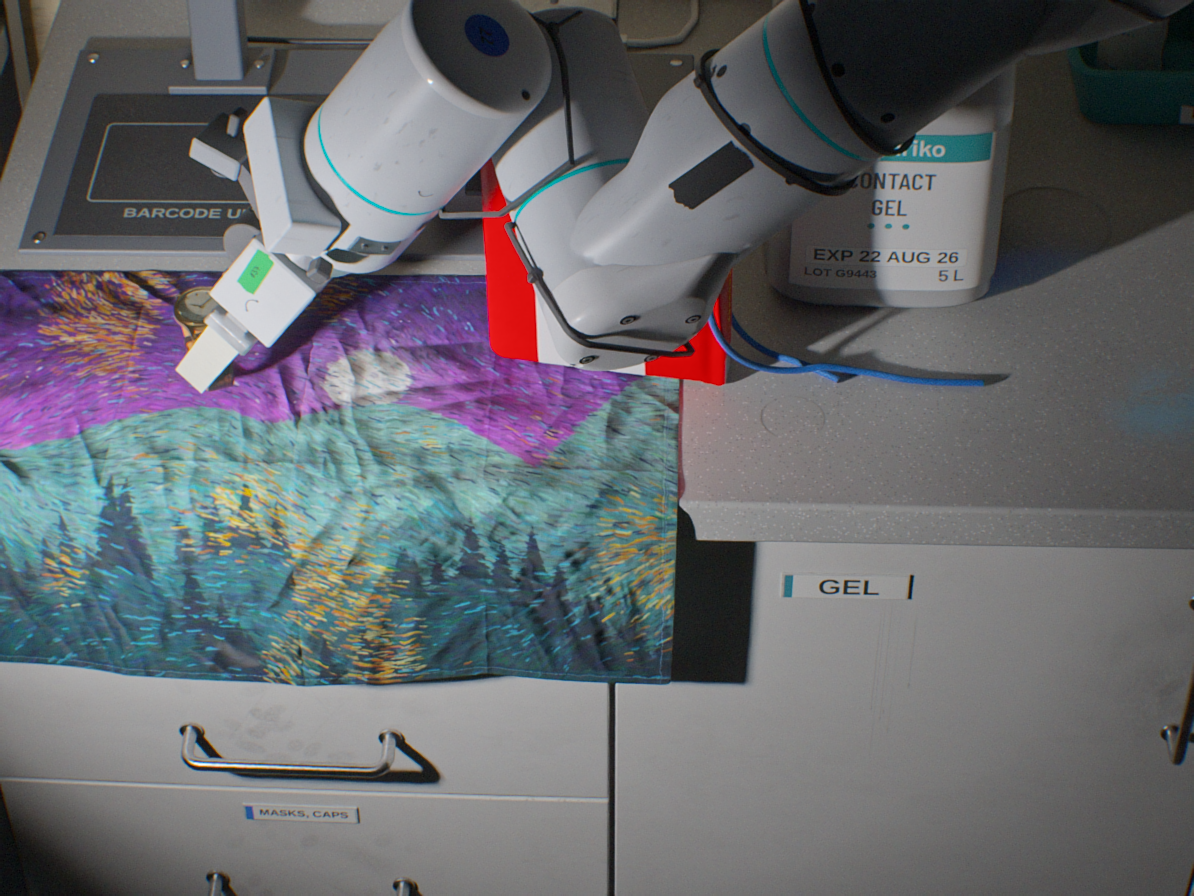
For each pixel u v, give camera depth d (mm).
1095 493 1793
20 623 1881
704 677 1941
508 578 1832
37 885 2144
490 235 1816
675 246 1552
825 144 1485
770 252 1919
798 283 1913
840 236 1879
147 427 1841
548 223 1597
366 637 1864
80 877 2133
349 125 1597
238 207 2006
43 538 1820
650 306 1571
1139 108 2076
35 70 2321
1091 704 1949
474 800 2045
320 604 1845
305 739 2003
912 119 1472
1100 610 1881
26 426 1842
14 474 1805
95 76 2135
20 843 2107
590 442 1829
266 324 1734
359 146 1596
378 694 1965
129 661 1891
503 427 1839
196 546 1817
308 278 1701
